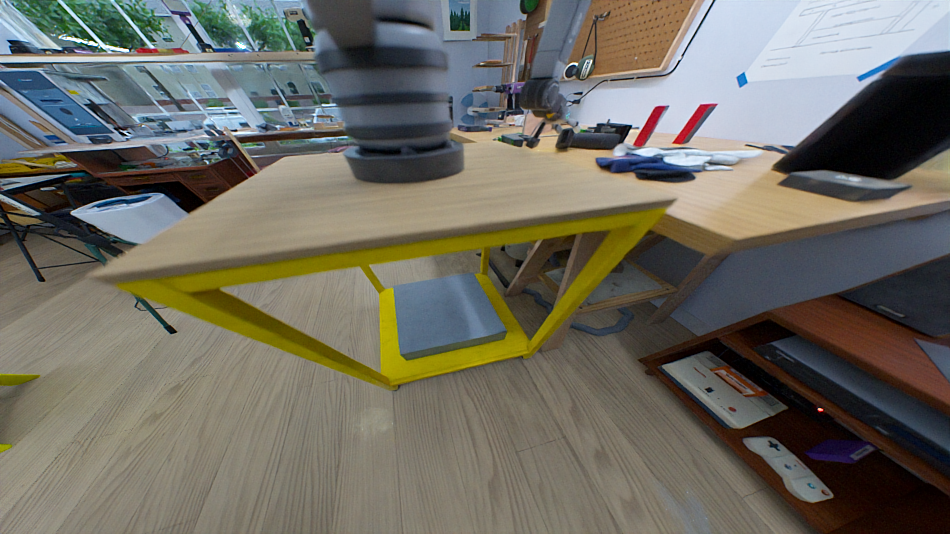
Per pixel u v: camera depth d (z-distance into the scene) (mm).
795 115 598
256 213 263
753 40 625
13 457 712
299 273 223
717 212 301
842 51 514
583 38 1057
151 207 1354
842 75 523
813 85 561
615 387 821
